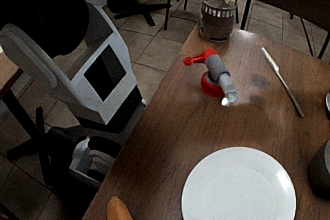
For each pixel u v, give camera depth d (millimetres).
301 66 562
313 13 879
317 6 845
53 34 310
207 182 380
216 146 428
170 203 367
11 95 886
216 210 352
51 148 869
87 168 920
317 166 349
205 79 486
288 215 331
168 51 1707
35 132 1119
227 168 395
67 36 345
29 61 312
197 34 622
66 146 858
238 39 615
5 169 1137
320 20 875
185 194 360
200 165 389
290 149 421
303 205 352
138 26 1902
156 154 419
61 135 884
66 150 853
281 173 377
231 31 636
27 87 1516
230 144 430
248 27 1930
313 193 364
